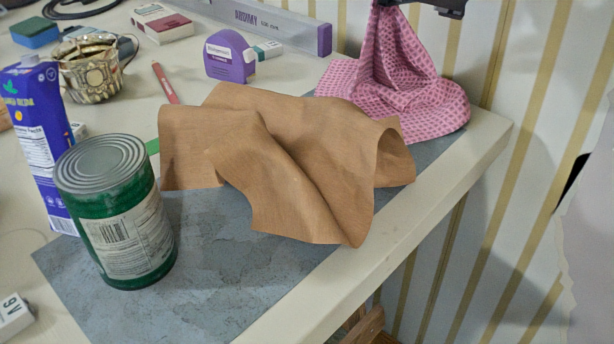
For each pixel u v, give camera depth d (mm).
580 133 528
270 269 378
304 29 679
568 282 644
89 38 612
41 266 379
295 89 613
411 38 510
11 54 751
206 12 827
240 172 380
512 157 615
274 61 681
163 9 804
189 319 340
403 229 412
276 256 389
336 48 747
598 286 609
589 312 641
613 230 553
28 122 334
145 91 620
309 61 678
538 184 606
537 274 680
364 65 539
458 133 526
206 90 616
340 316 368
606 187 534
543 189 604
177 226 417
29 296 355
